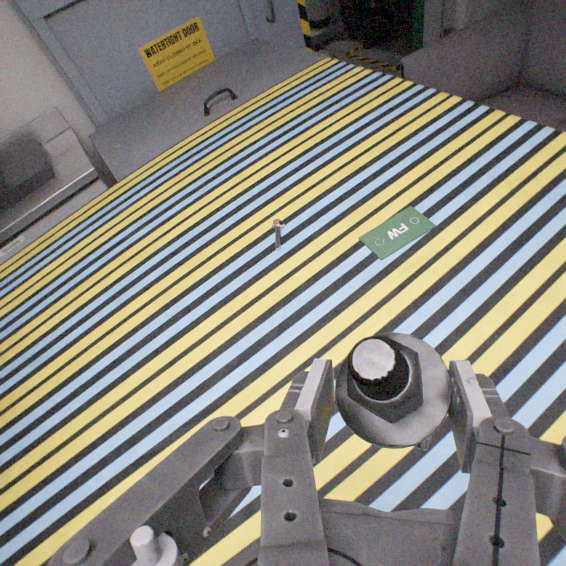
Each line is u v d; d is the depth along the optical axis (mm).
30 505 462
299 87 935
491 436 87
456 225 548
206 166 820
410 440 125
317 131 788
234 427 105
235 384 492
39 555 421
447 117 708
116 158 1020
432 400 128
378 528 69
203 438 101
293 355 495
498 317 449
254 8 1294
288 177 717
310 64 1050
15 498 473
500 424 89
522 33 1275
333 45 3165
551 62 1242
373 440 130
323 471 402
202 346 541
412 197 604
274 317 538
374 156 690
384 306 502
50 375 586
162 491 83
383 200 617
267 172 745
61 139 1173
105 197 868
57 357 606
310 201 660
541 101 1258
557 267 465
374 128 744
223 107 1021
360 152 708
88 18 1039
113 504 79
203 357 530
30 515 454
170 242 697
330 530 70
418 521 69
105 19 1064
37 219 978
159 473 89
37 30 976
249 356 512
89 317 640
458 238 534
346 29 3324
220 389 494
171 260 667
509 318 444
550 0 1247
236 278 600
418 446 224
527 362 408
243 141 841
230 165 796
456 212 562
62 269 748
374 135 729
